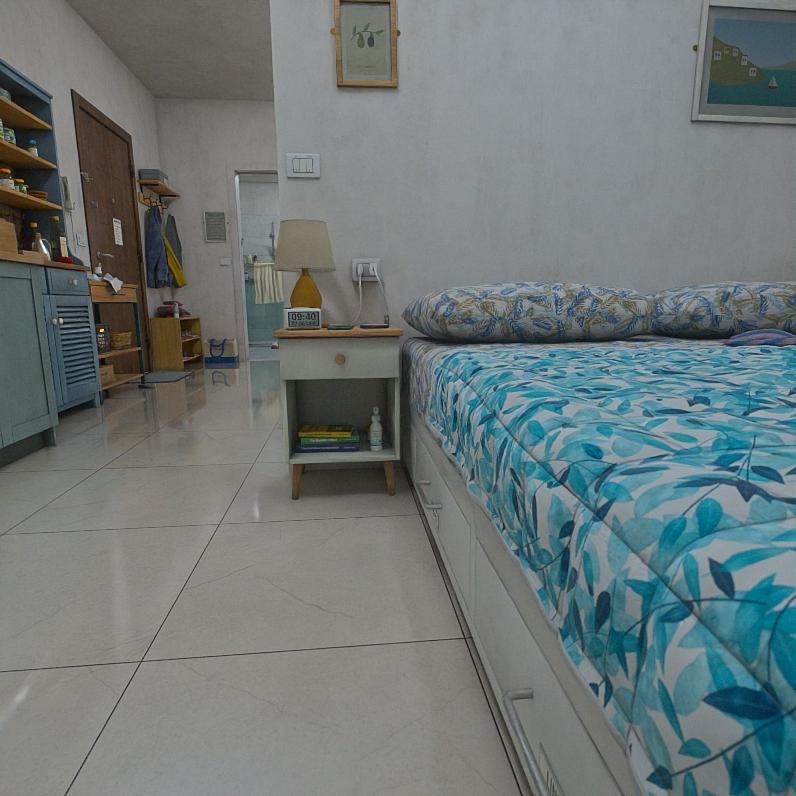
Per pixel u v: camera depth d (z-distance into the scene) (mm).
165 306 5216
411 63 1798
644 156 1937
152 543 1406
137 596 1149
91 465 2100
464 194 1896
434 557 1316
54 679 895
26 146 3018
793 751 244
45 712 823
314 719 805
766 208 2021
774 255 2060
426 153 1857
